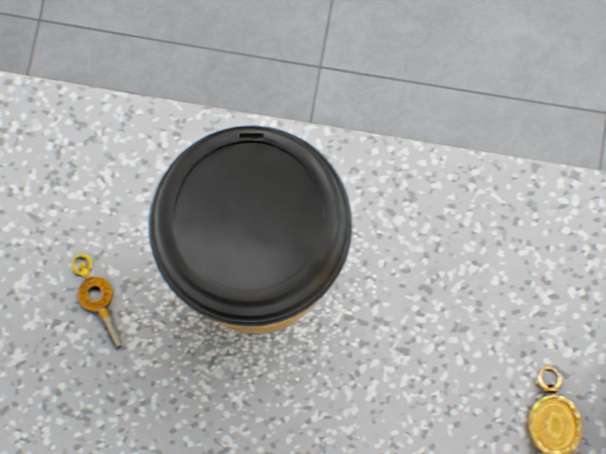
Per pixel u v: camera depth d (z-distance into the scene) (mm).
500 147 1514
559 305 559
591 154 1512
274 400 552
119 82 1532
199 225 458
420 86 1529
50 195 569
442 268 562
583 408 550
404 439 548
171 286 464
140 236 565
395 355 555
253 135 482
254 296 452
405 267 562
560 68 1532
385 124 1520
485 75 1531
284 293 453
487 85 1528
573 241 564
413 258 563
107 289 558
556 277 561
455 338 556
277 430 549
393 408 551
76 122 575
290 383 553
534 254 563
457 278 561
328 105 1525
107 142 574
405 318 558
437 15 1545
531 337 556
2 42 1542
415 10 1547
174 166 460
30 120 576
